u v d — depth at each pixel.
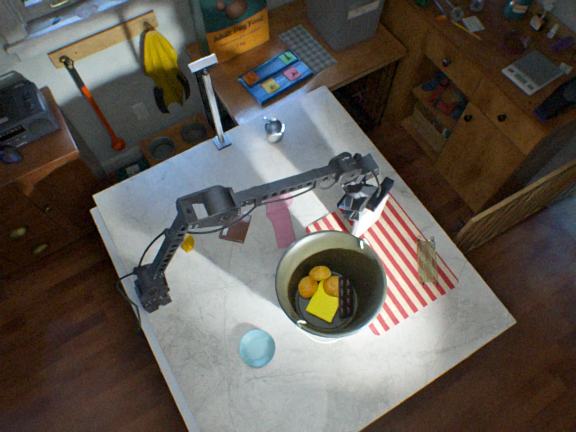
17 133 1.696
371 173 1.285
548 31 1.895
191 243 1.504
